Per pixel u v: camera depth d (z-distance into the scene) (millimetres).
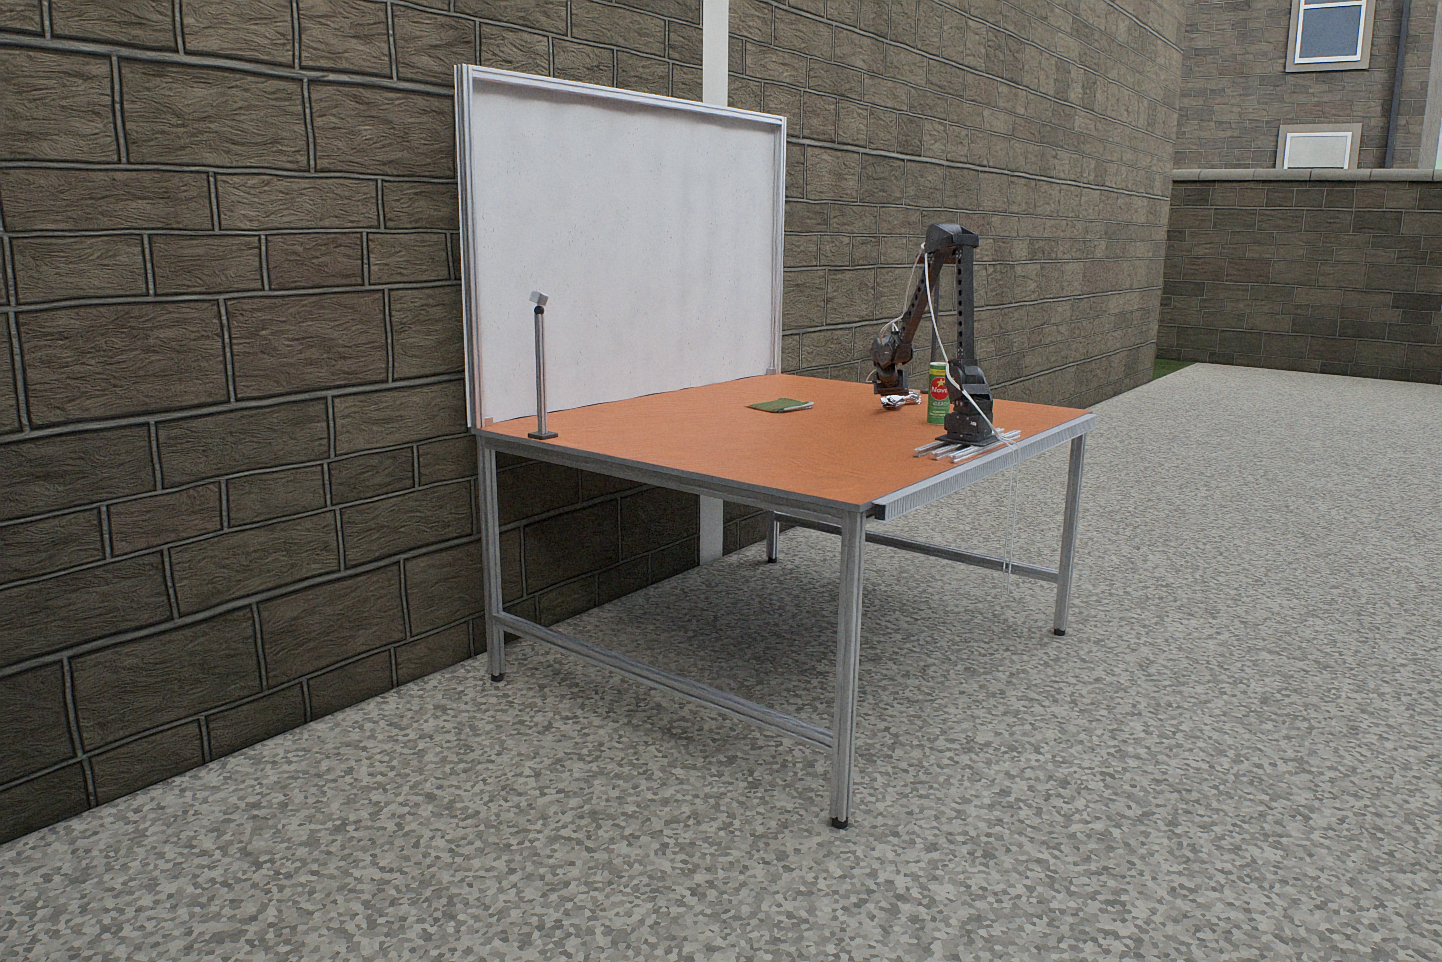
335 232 2551
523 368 2957
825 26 4189
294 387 2527
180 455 2316
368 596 2802
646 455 2485
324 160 2494
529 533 3268
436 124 2743
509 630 2887
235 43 2265
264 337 2441
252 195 2359
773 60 3934
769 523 4063
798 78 4089
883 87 4646
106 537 2206
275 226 2419
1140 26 7672
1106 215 7619
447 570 3017
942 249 2644
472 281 2704
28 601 2091
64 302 2064
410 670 2959
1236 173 10445
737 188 3616
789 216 4187
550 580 3379
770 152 3746
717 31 3636
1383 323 9866
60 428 2095
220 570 2438
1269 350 10572
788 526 4552
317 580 2663
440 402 2903
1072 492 3266
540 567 3332
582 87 2914
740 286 3725
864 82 4505
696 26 3540
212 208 2287
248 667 2536
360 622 2793
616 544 3622
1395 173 9559
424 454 2886
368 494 2753
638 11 3298
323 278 2545
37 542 2090
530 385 2981
